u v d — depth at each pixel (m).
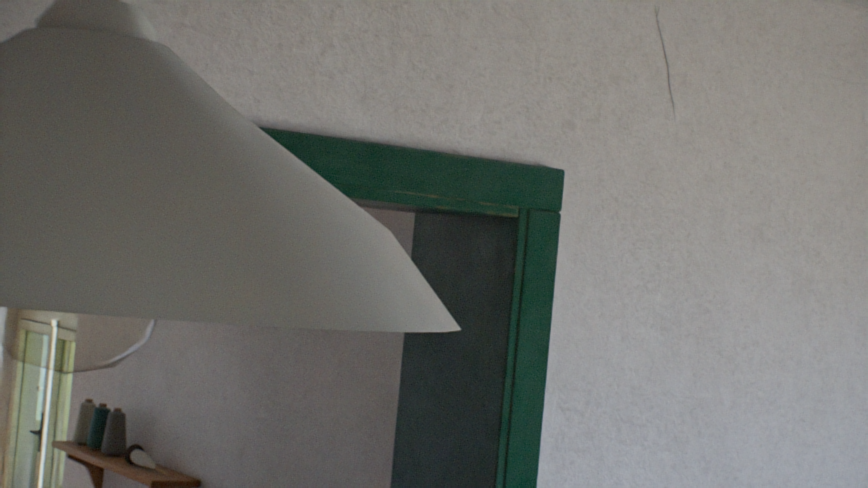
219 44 1.643
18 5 1.520
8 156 0.429
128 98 0.469
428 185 1.779
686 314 2.034
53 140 0.438
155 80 0.484
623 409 1.979
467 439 1.904
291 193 0.464
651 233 1.995
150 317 0.397
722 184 2.062
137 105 0.467
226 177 0.450
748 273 2.095
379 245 0.480
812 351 2.171
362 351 3.860
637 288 1.985
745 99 2.080
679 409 2.034
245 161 0.466
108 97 0.466
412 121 1.783
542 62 1.885
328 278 0.441
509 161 1.863
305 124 1.705
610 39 1.944
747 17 2.076
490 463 1.862
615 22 1.948
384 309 0.451
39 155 0.431
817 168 2.163
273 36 1.678
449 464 1.931
